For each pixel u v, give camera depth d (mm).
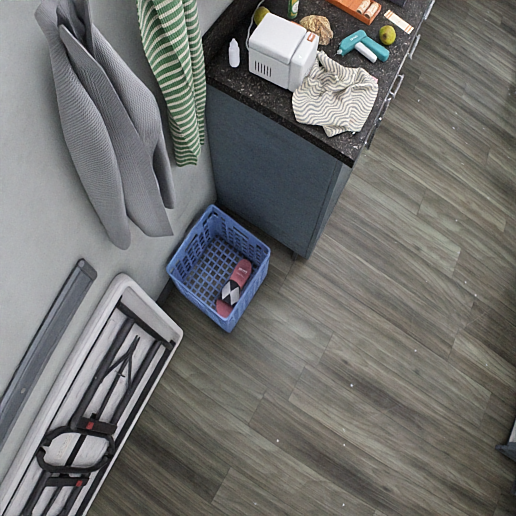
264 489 1635
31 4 534
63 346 1146
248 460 1671
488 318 1859
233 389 1759
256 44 1029
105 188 826
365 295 1889
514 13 2547
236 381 1770
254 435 1703
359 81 1135
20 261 803
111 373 1437
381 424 1717
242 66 1153
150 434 1694
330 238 1969
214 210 1731
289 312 1862
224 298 1810
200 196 1690
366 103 1116
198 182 1596
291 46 1022
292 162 1265
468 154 2136
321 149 1114
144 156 817
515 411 1720
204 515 1596
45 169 759
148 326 1507
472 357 1802
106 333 1315
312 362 1798
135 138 760
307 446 1690
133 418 1669
